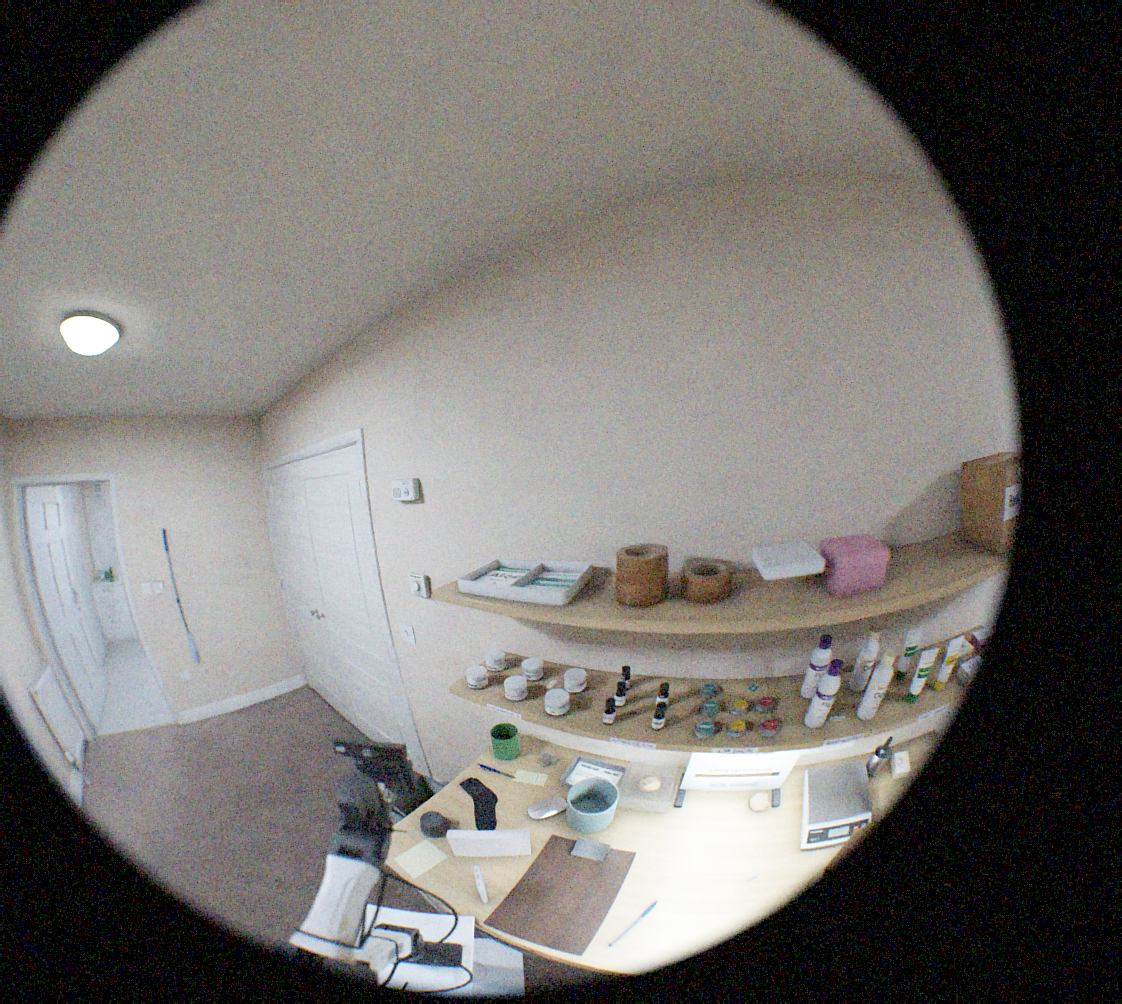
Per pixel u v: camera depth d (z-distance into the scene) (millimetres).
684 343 599
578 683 645
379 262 827
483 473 942
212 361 1157
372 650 1427
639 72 231
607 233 674
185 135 195
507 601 643
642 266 634
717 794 373
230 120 223
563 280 763
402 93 298
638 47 176
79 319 404
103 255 307
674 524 630
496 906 205
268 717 1652
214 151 270
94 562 1966
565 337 773
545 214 687
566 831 423
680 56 166
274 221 536
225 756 1073
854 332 335
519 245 828
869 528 331
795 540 454
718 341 550
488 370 919
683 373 607
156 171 225
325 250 710
